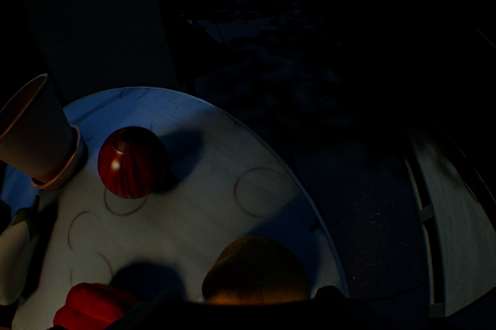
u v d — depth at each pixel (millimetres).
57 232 192
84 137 281
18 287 116
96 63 703
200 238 196
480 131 653
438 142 1020
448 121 881
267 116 1327
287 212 209
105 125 293
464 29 484
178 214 210
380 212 938
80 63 658
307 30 2254
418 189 970
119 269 175
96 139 276
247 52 1846
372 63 1271
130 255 184
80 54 627
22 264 133
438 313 512
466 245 623
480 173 737
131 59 790
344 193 1012
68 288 154
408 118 1340
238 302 114
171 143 263
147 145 174
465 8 402
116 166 157
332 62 1760
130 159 161
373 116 1335
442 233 694
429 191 830
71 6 439
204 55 1846
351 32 1314
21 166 159
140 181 170
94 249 185
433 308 563
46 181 210
